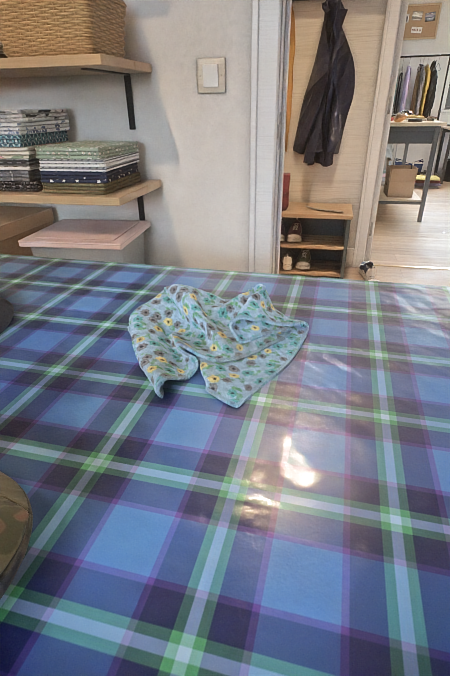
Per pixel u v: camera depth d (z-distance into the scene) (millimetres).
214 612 302
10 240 1348
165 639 287
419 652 278
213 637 287
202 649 281
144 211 1477
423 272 3060
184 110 1296
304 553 340
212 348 596
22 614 303
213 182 1378
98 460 433
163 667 273
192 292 652
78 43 1026
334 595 311
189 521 368
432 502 381
